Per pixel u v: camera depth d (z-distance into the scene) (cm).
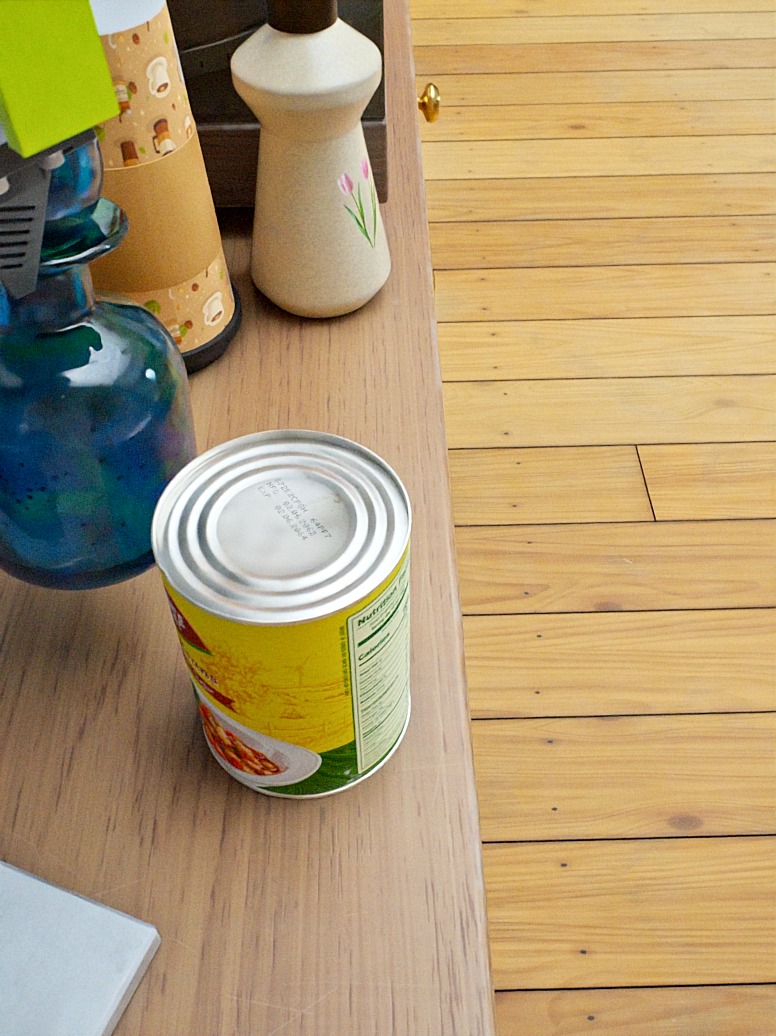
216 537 29.9
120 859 33.8
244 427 47.6
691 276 150.7
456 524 118.6
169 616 40.4
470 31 208.2
